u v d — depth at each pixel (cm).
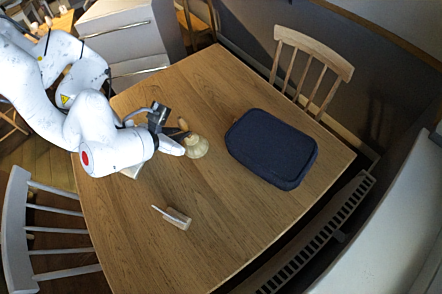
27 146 117.9
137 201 46.6
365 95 114.0
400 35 80.3
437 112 56.4
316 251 50.2
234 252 40.7
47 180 102.8
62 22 129.0
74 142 26.8
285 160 50.1
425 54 74.1
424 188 41.7
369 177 66.4
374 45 93.7
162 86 76.9
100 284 67.7
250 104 72.3
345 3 93.8
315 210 111.8
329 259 45.2
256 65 192.5
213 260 38.9
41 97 24.7
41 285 55.5
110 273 31.9
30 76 20.5
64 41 33.5
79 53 37.6
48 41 29.5
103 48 115.8
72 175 110.6
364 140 132.5
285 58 155.5
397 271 29.3
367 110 118.1
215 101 72.6
